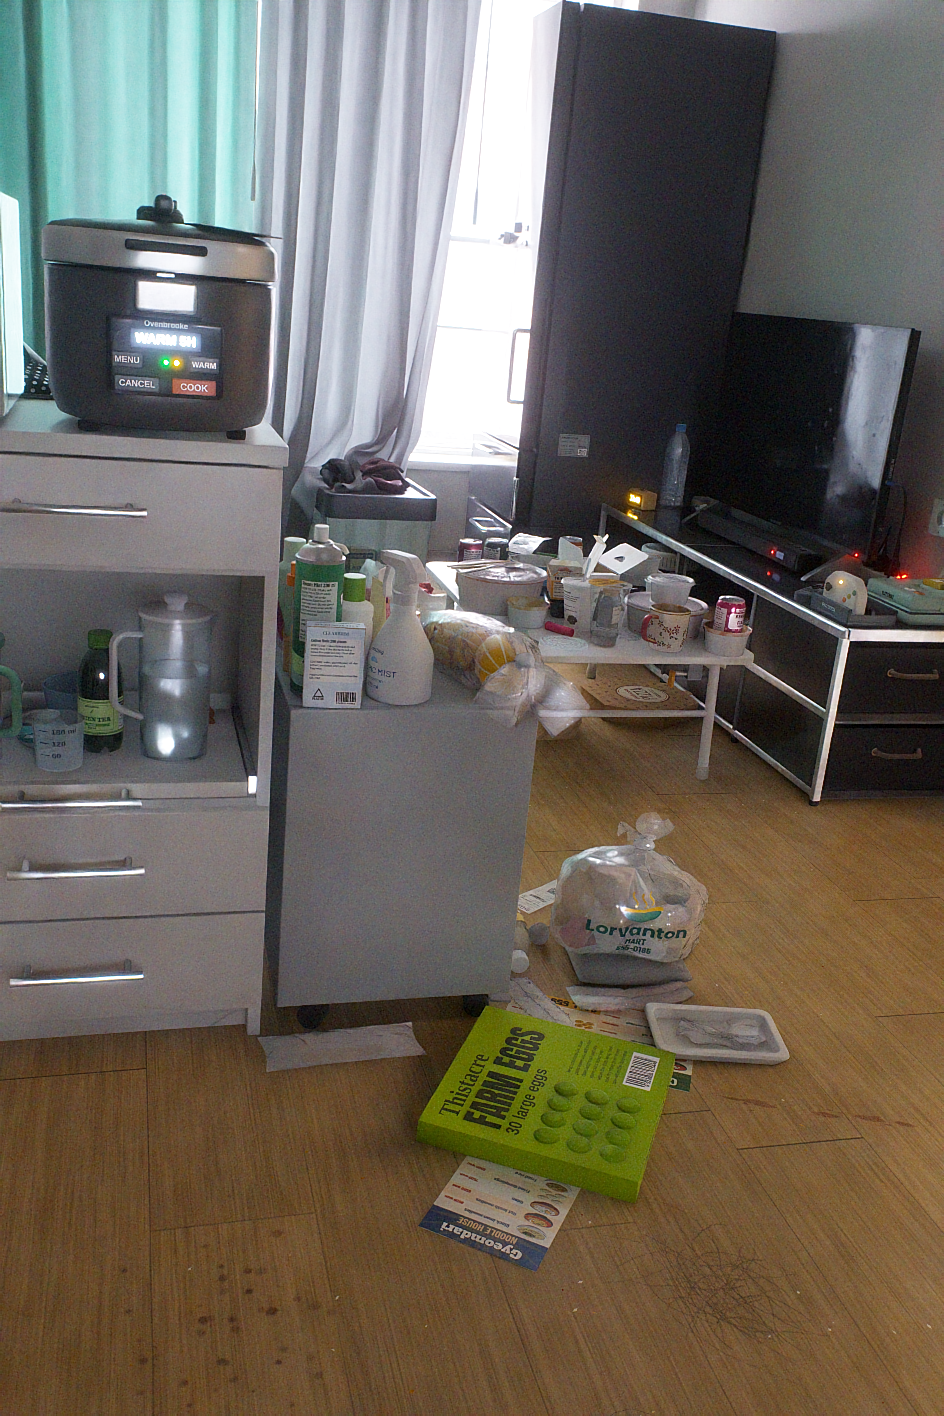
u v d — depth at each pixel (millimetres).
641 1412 1293
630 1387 1321
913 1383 1362
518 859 1849
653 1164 1658
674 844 2639
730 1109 1786
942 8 3122
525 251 4011
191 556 1587
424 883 1823
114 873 1651
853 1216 1600
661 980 2062
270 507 1591
